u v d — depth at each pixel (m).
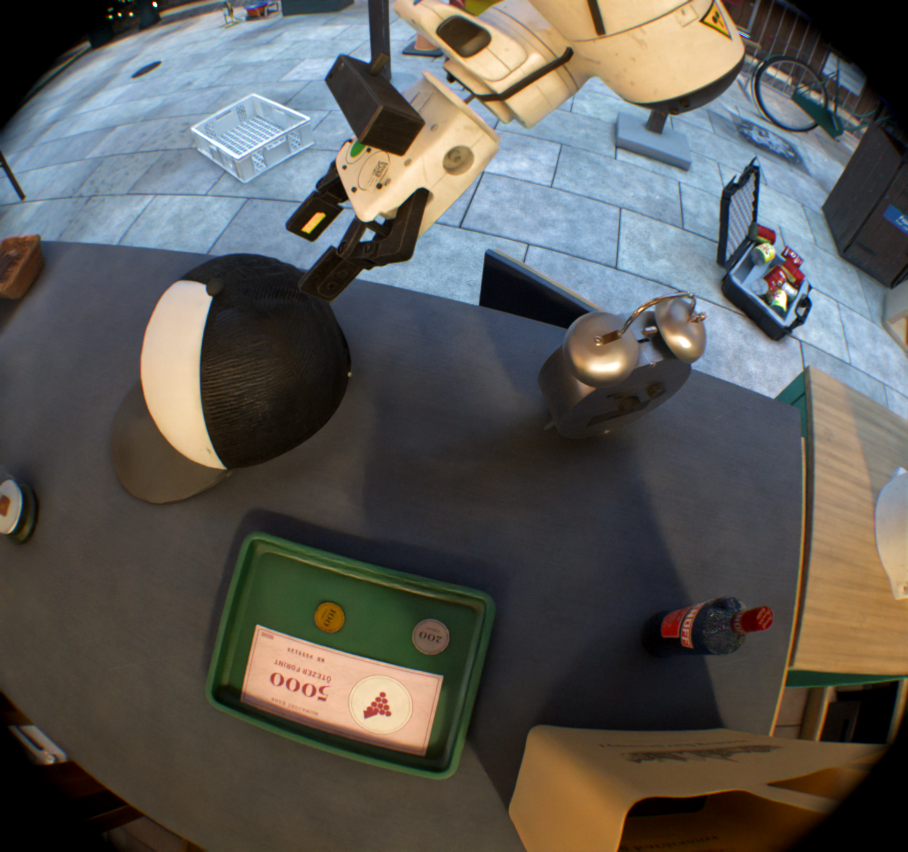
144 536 0.384
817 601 0.401
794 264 1.606
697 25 0.144
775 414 0.459
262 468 0.418
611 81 0.202
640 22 0.150
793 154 2.372
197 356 0.324
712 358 1.571
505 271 0.647
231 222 1.778
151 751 0.299
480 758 0.324
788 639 0.359
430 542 0.398
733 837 0.210
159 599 0.362
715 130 2.320
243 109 2.069
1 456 0.403
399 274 1.658
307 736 0.312
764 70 2.200
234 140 2.049
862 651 0.370
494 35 0.215
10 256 0.525
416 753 0.320
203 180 1.917
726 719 0.330
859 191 1.660
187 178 1.933
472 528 0.403
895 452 0.479
